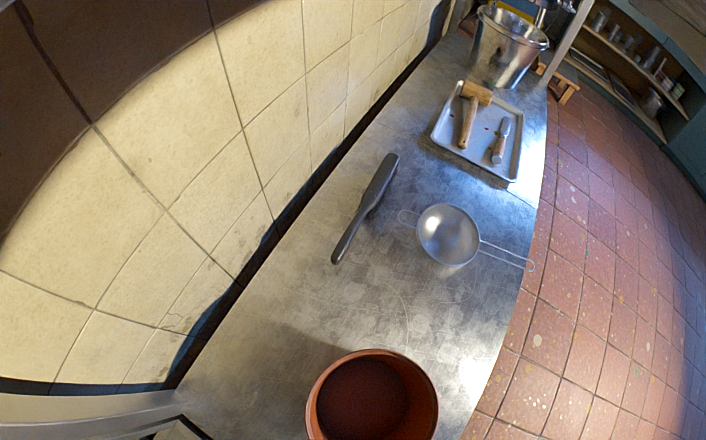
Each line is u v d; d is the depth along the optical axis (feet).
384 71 2.468
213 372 1.563
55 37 0.337
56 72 0.393
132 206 0.843
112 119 0.618
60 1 0.291
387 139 2.412
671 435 1.368
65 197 0.575
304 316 1.751
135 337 1.132
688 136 3.022
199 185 1.137
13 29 0.225
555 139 3.536
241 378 1.561
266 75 1.139
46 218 0.533
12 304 0.465
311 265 1.900
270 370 1.594
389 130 2.462
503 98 2.833
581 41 4.804
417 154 2.350
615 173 3.365
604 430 1.729
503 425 1.931
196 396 1.485
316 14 1.159
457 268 1.913
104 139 0.629
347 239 1.717
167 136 0.847
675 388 1.713
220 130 1.079
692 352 1.891
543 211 2.931
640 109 4.119
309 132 1.826
